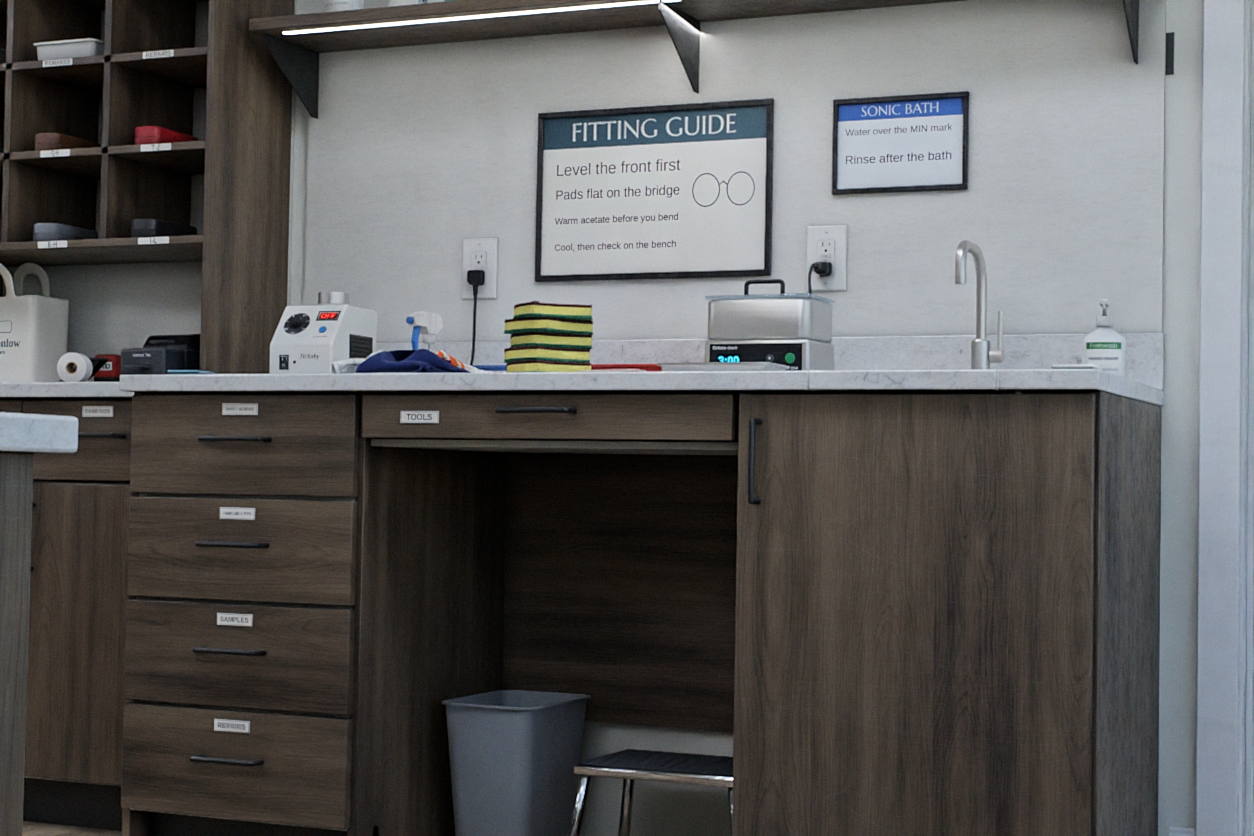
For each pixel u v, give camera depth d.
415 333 3.903
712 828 3.876
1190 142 3.565
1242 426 3.511
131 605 3.713
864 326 3.780
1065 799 3.015
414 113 4.189
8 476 1.594
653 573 3.913
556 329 3.518
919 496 3.123
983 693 3.071
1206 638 3.505
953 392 3.189
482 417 3.435
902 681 3.122
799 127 3.847
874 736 3.137
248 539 3.616
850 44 3.813
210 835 3.718
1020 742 3.045
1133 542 3.302
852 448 3.169
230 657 3.622
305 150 4.307
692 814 3.893
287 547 3.582
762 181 3.867
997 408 3.079
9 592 1.595
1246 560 3.541
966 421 3.098
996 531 3.072
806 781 3.178
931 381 3.102
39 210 4.334
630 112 3.978
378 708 3.594
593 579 3.964
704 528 3.874
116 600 3.996
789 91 3.858
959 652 3.088
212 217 4.046
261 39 4.203
